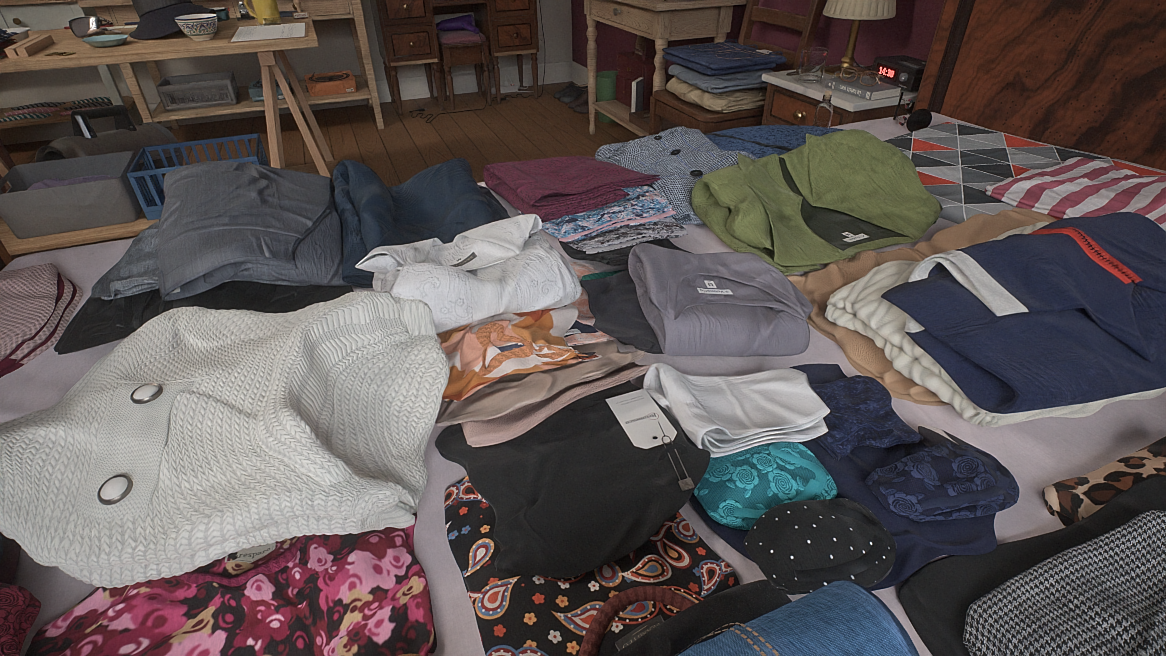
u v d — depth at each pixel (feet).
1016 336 2.097
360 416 1.965
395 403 2.037
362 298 2.121
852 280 2.869
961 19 5.021
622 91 10.858
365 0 12.539
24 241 6.572
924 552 1.689
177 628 1.536
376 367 2.119
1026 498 1.870
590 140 11.199
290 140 11.469
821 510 1.701
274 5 6.974
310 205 3.039
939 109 5.405
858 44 6.936
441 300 2.266
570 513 1.757
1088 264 2.315
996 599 1.537
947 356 2.130
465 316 2.324
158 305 2.712
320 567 1.649
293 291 2.895
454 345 2.420
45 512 1.583
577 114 12.608
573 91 13.341
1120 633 1.414
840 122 5.818
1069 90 4.444
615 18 9.482
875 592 1.627
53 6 9.779
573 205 3.334
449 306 2.281
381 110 13.086
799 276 2.938
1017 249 2.354
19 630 1.442
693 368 2.426
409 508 1.742
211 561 1.601
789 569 1.575
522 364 2.208
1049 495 1.831
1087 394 1.939
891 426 2.060
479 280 2.348
